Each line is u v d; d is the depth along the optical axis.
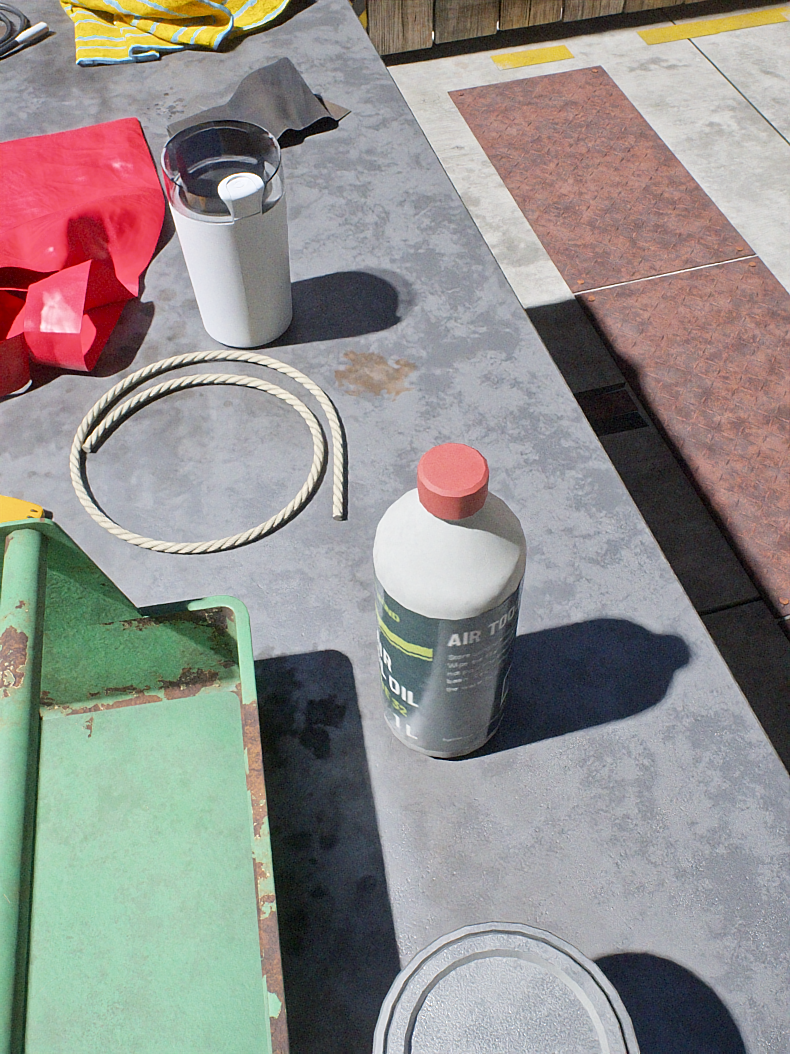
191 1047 0.542
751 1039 0.544
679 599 0.716
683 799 0.626
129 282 0.928
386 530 0.516
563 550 0.744
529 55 2.867
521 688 0.675
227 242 0.783
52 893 0.593
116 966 0.568
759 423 1.987
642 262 2.295
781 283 2.248
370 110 1.112
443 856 0.607
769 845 0.608
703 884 0.594
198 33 1.183
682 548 1.808
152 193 0.998
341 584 0.728
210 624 0.624
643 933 0.578
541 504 0.770
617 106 2.694
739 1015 0.551
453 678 0.556
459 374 0.858
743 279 2.253
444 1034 0.432
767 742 0.649
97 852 0.607
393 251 0.960
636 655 0.689
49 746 0.650
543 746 0.649
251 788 0.540
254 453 0.806
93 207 0.933
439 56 2.873
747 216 2.399
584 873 0.599
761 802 0.625
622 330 2.157
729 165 2.527
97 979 0.563
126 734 0.654
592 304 2.209
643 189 2.464
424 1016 0.436
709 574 1.773
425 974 0.442
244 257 0.797
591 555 0.740
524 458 0.799
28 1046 0.543
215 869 0.600
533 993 0.441
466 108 2.699
